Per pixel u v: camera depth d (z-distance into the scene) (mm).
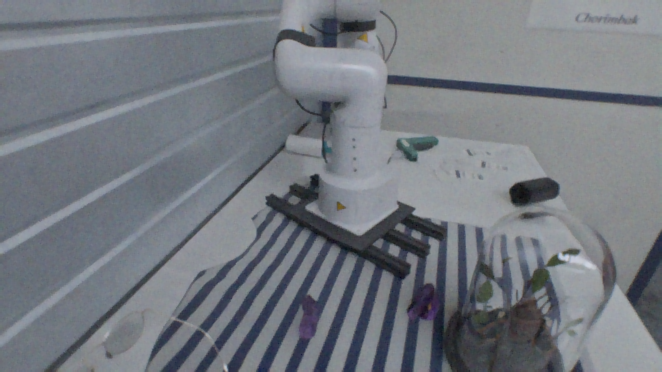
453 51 1153
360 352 428
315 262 571
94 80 400
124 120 448
